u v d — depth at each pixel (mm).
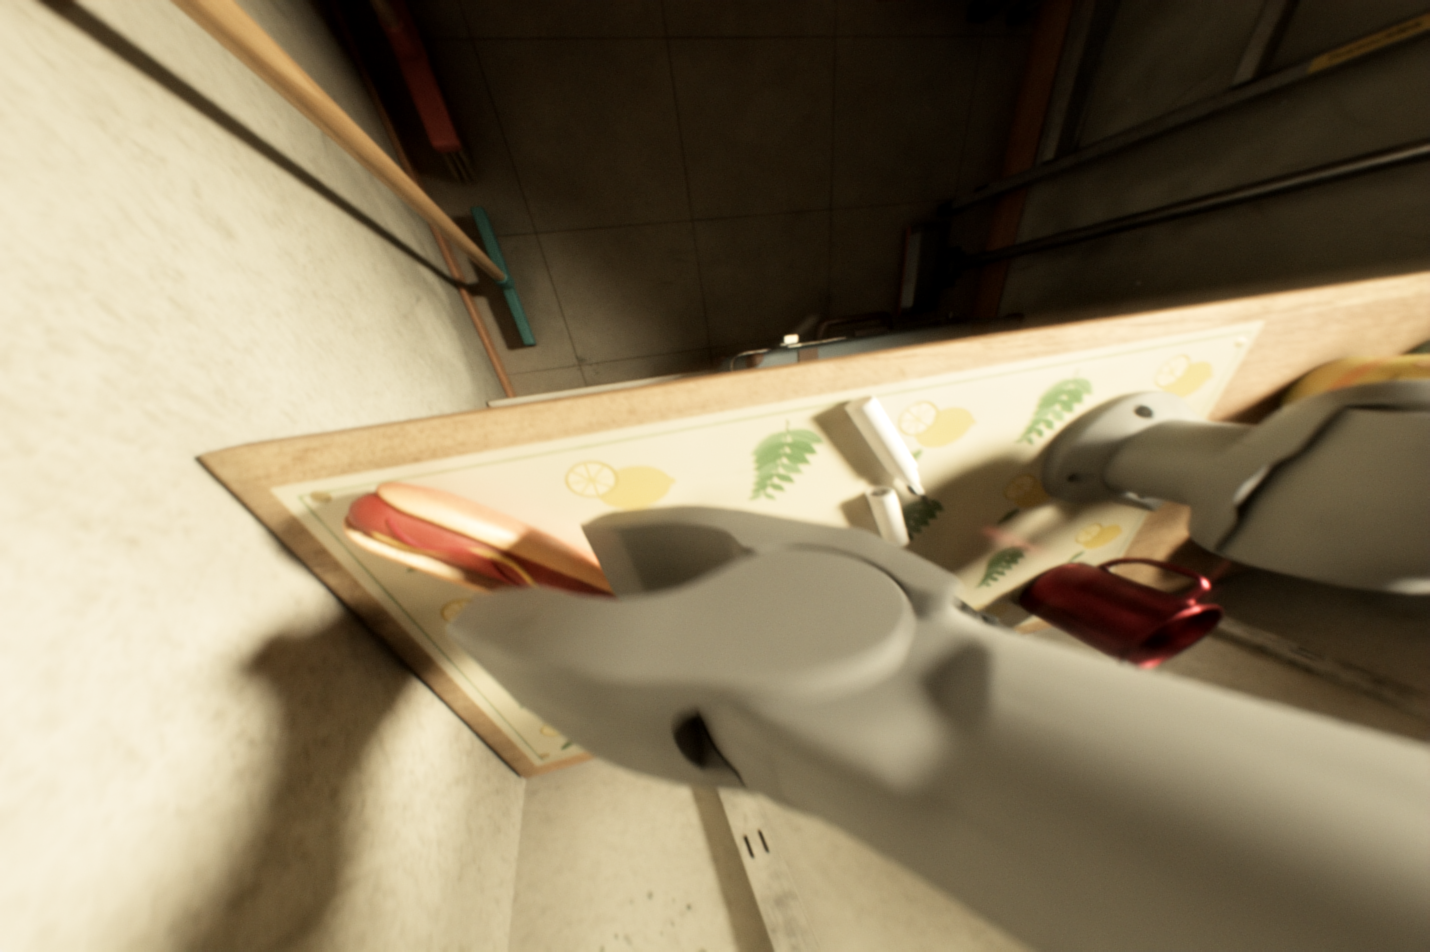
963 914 226
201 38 244
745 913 237
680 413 185
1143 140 623
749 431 198
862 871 249
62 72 153
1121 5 674
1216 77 611
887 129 811
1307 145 560
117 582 118
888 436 202
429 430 163
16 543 101
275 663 157
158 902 104
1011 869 55
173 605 130
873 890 240
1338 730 57
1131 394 242
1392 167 463
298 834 144
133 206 163
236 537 158
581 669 77
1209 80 617
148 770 111
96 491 120
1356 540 171
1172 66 645
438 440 166
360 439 159
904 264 946
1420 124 488
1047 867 53
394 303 406
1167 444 223
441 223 417
